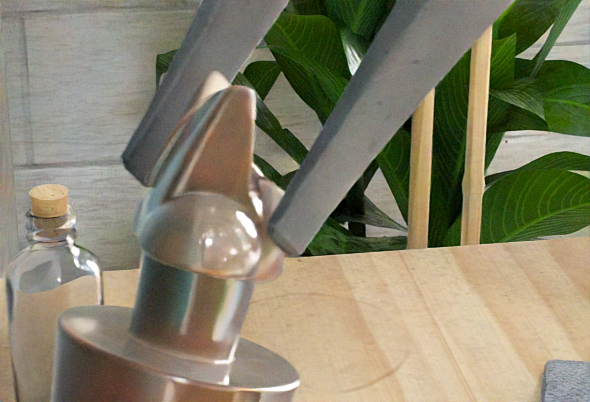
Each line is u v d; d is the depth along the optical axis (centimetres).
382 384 66.0
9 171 177.8
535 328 70.7
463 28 35.2
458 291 74.0
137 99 192.8
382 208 205.1
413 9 34.1
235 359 35.6
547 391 64.2
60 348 34.4
